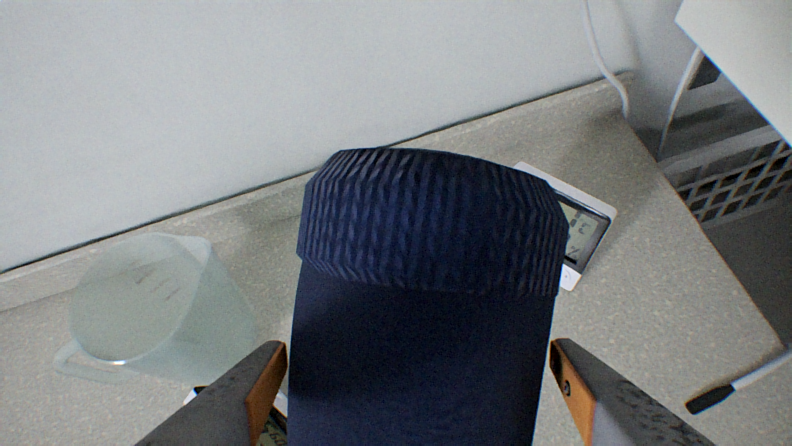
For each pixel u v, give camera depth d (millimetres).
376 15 395
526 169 425
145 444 80
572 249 441
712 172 855
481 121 517
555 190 408
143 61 372
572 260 444
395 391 95
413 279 97
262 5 361
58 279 540
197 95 414
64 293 564
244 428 93
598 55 443
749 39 383
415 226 97
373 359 98
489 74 490
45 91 369
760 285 760
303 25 385
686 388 410
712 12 412
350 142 521
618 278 468
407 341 96
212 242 562
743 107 688
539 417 418
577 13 452
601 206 396
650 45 518
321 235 106
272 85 427
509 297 100
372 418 96
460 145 534
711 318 435
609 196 514
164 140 446
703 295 447
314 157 525
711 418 396
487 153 562
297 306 116
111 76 375
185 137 450
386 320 98
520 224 99
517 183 103
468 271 96
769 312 737
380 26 405
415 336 96
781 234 795
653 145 710
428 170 100
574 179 532
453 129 518
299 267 531
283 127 474
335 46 410
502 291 98
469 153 552
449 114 526
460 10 414
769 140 644
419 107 504
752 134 625
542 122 540
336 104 468
